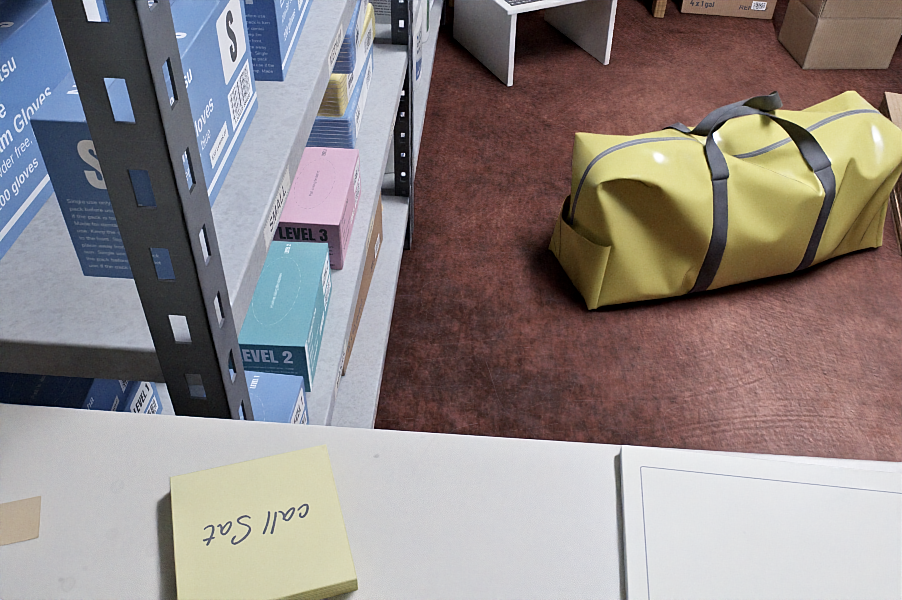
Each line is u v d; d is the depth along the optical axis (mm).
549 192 2158
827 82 2652
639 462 416
